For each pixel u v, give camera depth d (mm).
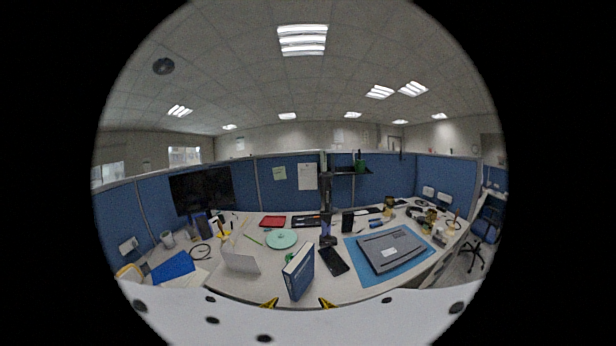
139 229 194
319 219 755
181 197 534
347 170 885
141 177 267
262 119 3766
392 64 851
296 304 227
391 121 3678
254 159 899
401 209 687
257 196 960
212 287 233
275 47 854
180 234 484
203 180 648
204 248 431
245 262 332
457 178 332
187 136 3083
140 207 240
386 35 381
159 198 414
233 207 994
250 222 754
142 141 1123
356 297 218
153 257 196
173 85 720
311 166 893
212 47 519
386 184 894
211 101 1762
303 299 244
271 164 904
